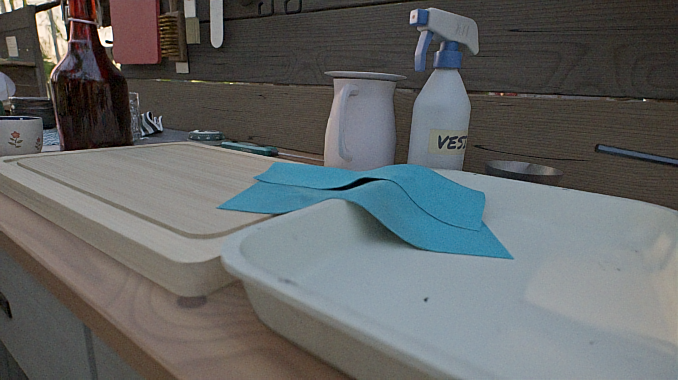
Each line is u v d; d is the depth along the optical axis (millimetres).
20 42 2388
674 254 246
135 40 950
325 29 639
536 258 274
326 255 249
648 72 405
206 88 861
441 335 177
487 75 502
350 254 262
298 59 686
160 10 909
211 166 443
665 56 395
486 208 385
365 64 607
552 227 346
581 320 196
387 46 578
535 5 455
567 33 441
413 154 452
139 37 937
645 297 225
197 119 904
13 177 343
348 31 614
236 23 763
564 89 453
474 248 282
